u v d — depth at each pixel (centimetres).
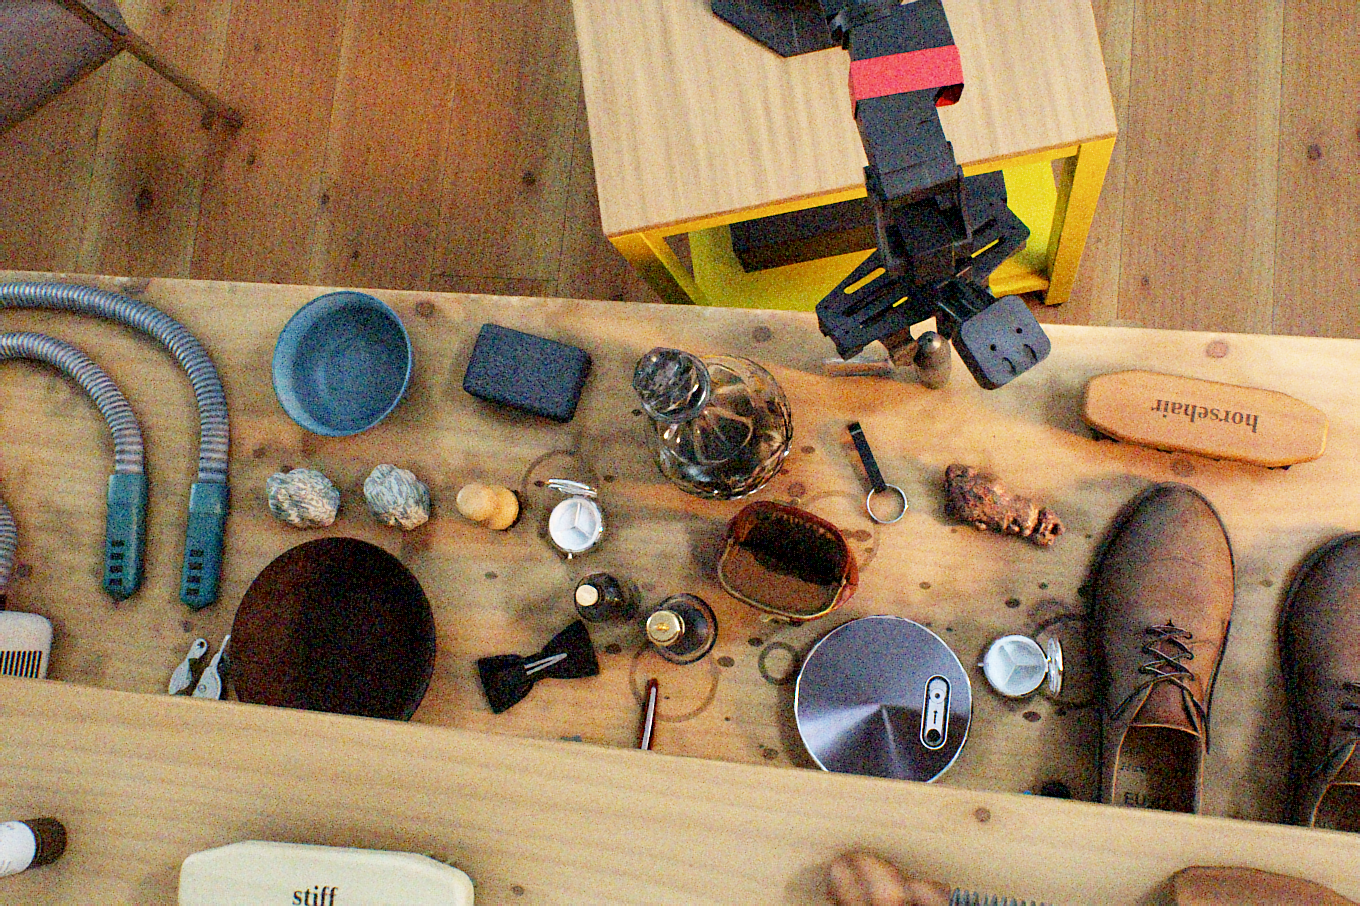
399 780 73.0
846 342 90.8
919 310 91.0
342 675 115.3
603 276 195.7
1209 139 183.0
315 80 209.4
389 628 115.2
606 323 116.2
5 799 77.0
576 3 132.9
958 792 67.7
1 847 70.5
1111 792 96.1
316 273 204.2
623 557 112.7
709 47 129.7
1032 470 107.8
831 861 68.3
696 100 129.0
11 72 174.1
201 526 117.7
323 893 68.8
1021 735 104.8
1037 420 108.3
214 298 123.5
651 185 128.5
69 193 214.2
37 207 214.9
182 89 195.6
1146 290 181.4
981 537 107.7
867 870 65.3
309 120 208.5
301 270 204.7
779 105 127.4
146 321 121.8
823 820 68.7
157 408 122.8
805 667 106.4
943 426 109.6
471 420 117.1
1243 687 102.4
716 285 176.8
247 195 208.4
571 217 198.1
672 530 112.3
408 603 114.2
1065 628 105.4
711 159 127.8
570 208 198.3
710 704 109.5
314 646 116.2
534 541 114.3
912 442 109.9
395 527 116.8
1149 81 185.7
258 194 208.1
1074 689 104.6
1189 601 99.4
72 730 76.9
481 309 118.5
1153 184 183.4
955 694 104.0
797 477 111.1
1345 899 63.4
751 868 68.9
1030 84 123.4
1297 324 177.1
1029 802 67.0
